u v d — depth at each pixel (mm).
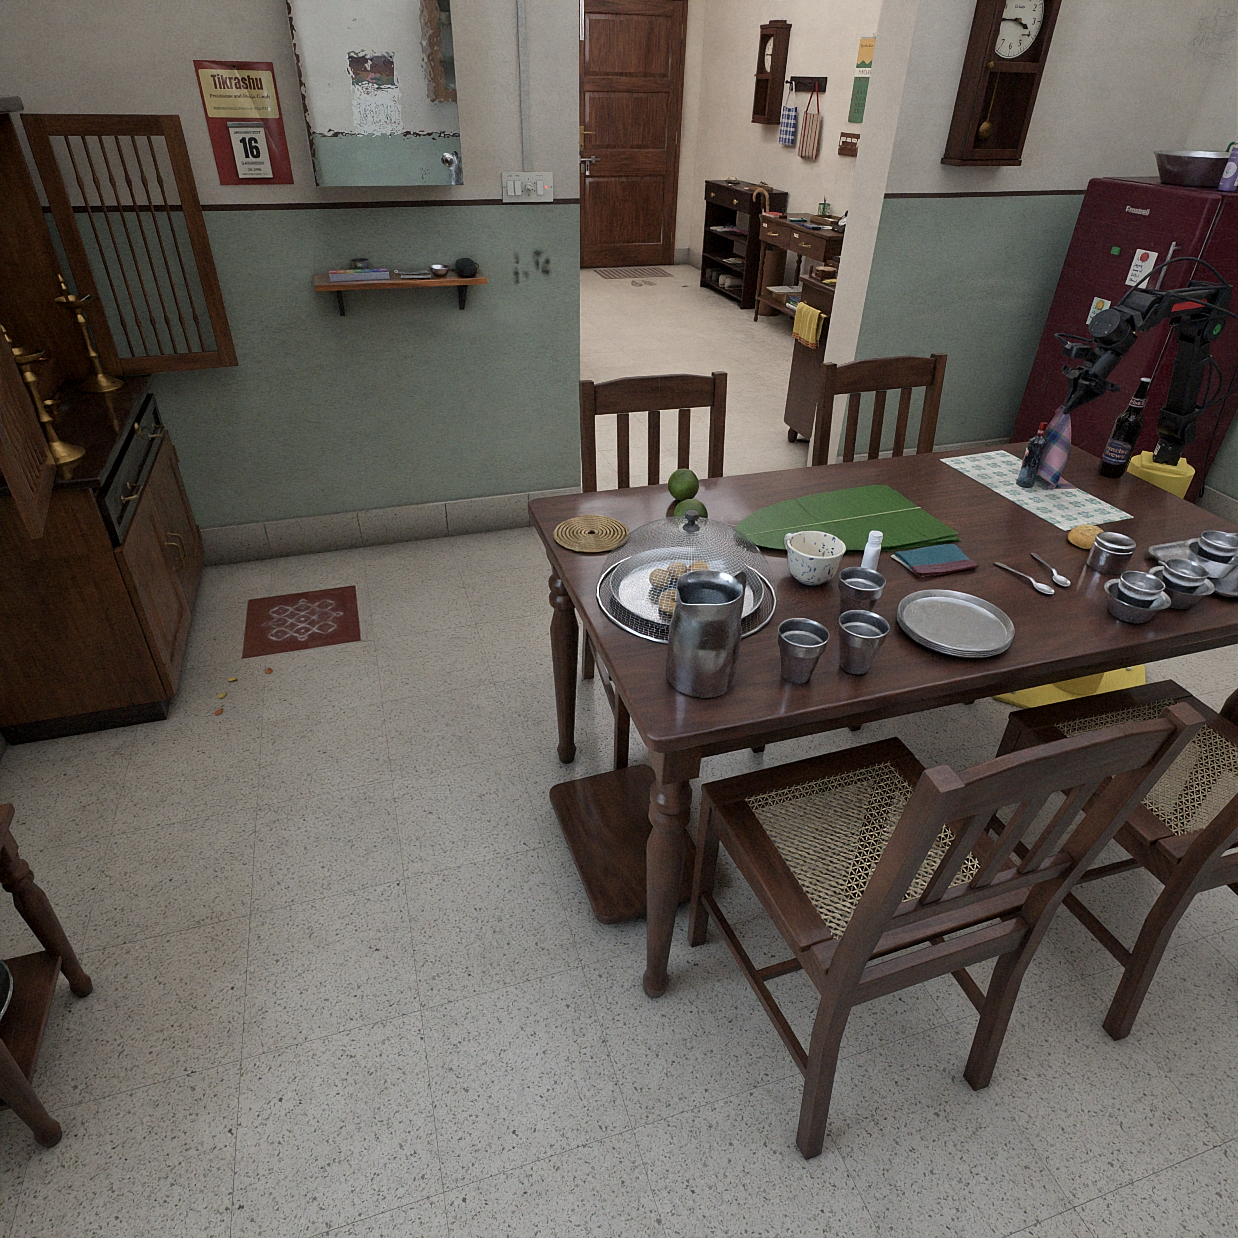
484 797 2106
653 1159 1409
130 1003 1624
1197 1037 1611
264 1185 1364
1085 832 1161
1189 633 1445
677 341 5796
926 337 3477
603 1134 1441
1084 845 1167
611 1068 1537
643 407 2102
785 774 1547
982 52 2820
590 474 2135
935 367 2316
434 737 2292
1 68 2159
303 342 2743
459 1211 1339
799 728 1349
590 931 1783
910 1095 1507
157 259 2492
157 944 1734
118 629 2142
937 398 2358
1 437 1545
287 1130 1436
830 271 3723
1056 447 1899
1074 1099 1508
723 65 6934
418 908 1822
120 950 1721
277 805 2069
